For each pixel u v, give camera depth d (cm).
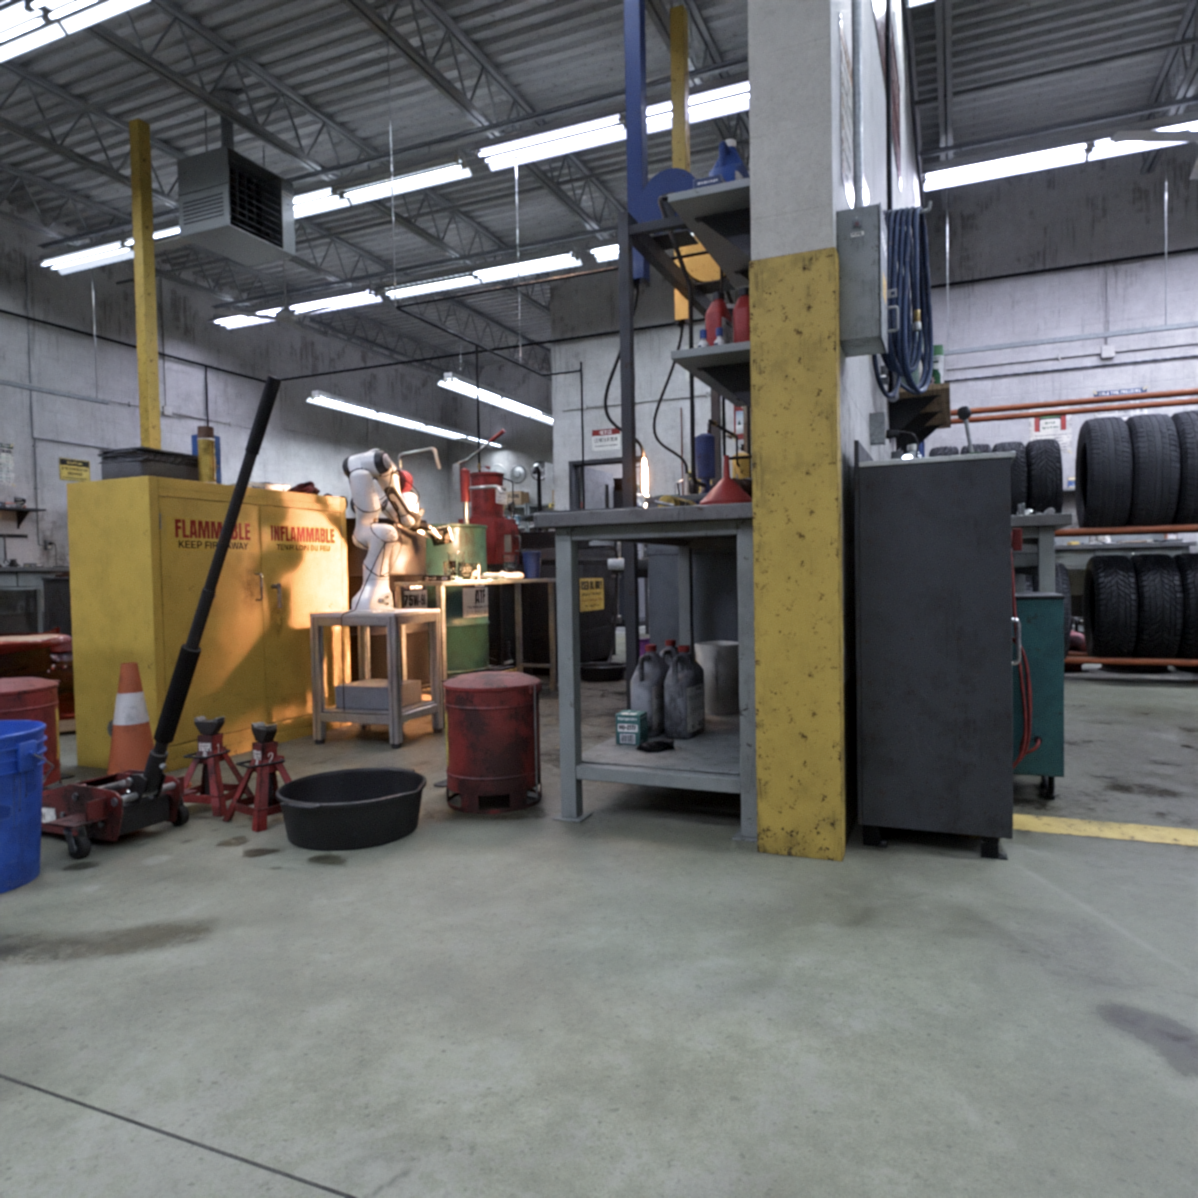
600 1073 120.2
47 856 221.1
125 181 720.6
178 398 1058.1
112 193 851.3
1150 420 484.4
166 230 778.1
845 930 166.2
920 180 606.0
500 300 1210.7
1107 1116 108.7
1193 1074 117.2
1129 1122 107.4
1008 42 635.3
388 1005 140.5
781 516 208.1
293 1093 117.0
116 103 694.0
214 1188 98.9
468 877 199.5
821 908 177.2
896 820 211.7
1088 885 186.9
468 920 174.6
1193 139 551.9
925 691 207.9
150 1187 99.3
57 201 864.4
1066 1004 136.5
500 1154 103.8
